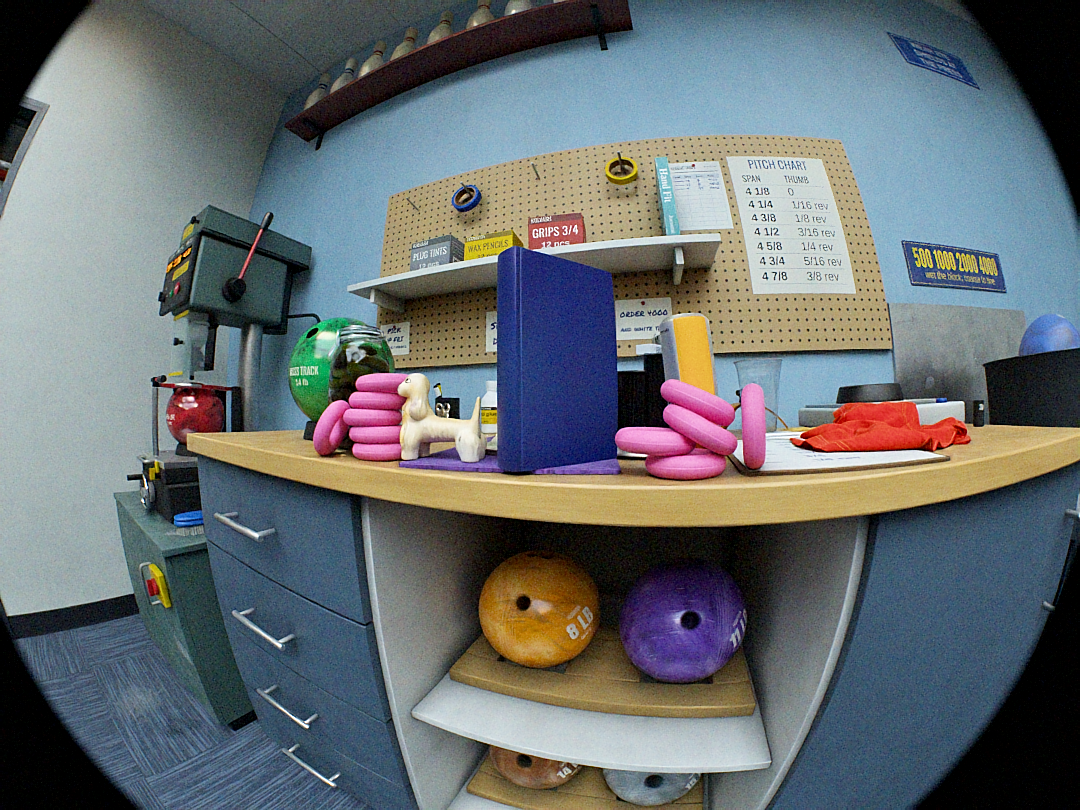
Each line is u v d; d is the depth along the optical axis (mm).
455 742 511
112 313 915
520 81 1066
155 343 1138
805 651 284
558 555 597
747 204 796
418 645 470
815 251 730
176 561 561
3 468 369
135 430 1027
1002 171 420
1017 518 137
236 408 1018
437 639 519
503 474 343
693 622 461
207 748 420
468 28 967
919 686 158
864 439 291
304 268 1265
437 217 1101
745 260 796
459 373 1054
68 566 577
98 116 599
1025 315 430
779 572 431
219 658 585
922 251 614
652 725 378
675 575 489
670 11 891
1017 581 118
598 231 927
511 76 1081
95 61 435
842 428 371
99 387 864
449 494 333
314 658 426
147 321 1092
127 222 921
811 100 732
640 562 831
